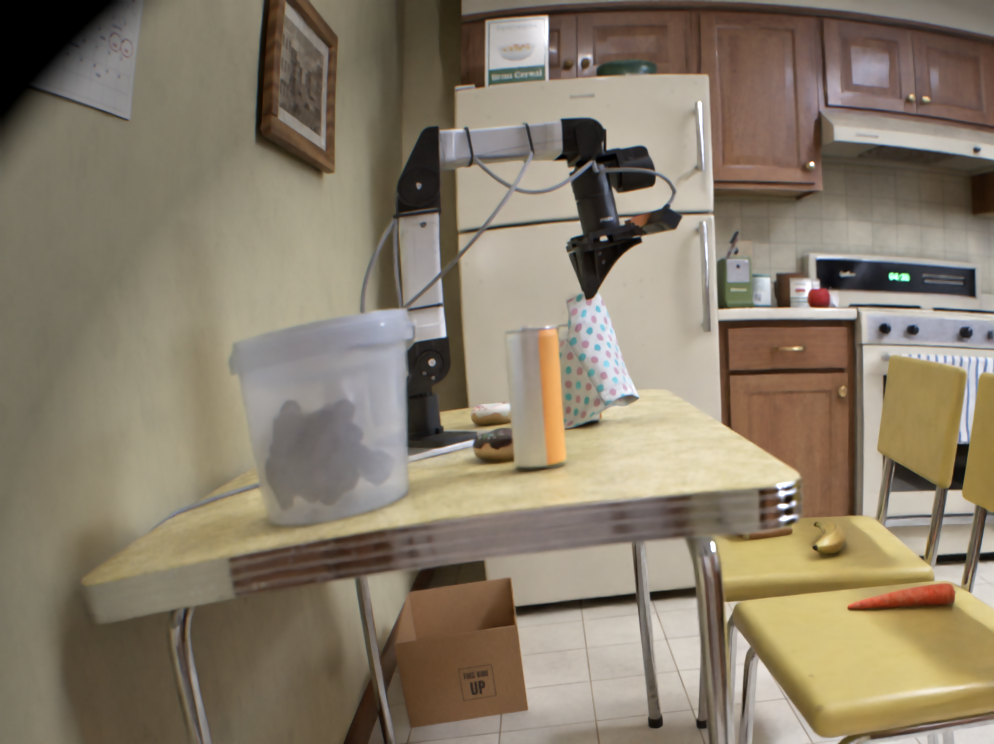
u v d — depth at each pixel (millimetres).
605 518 729
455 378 2956
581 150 998
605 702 2079
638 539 743
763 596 1421
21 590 581
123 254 715
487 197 2045
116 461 774
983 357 2639
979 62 2420
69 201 559
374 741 1934
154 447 877
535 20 1910
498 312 2210
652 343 2341
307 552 683
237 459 1187
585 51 2212
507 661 1987
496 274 2157
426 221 969
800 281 2605
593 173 1024
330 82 1396
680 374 2398
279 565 682
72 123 510
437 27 2272
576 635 2486
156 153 735
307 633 1556
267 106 1058
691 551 852
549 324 2257
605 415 1296
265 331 1289
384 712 1798
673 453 924
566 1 2093
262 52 1011
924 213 2971
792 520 780
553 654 2364
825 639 1152
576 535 730
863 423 2676
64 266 585
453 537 708
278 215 1284
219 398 1095
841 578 1423
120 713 782
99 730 730
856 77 2404
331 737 1661
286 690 1401
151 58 632
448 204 2642
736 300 2716
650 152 2073
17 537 570
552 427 859
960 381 1301
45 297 561
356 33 1618
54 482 635
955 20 2310
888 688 1009
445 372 1073
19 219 473
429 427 1100
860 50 2352
